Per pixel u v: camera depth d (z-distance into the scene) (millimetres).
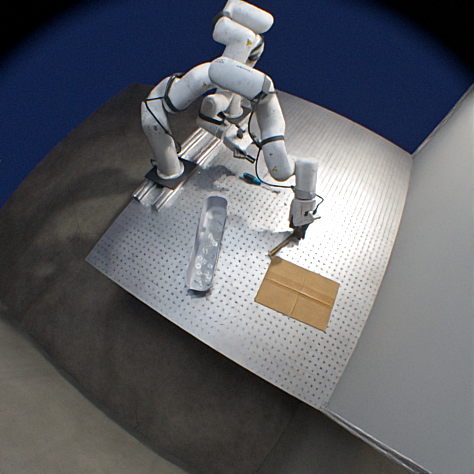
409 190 928
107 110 2149
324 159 990
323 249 861
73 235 1689
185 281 756
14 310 1520
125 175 1843
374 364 590
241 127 719
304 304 801
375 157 1008
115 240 874
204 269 835
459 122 608
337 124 1072
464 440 222
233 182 944
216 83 488
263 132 603
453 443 237
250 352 761
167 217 898
